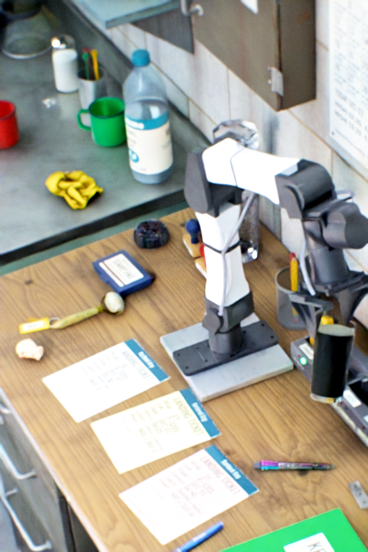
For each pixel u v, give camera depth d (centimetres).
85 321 282.4
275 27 247.6
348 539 235.1
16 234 304.9
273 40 249.4
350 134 254.3
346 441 254.7
